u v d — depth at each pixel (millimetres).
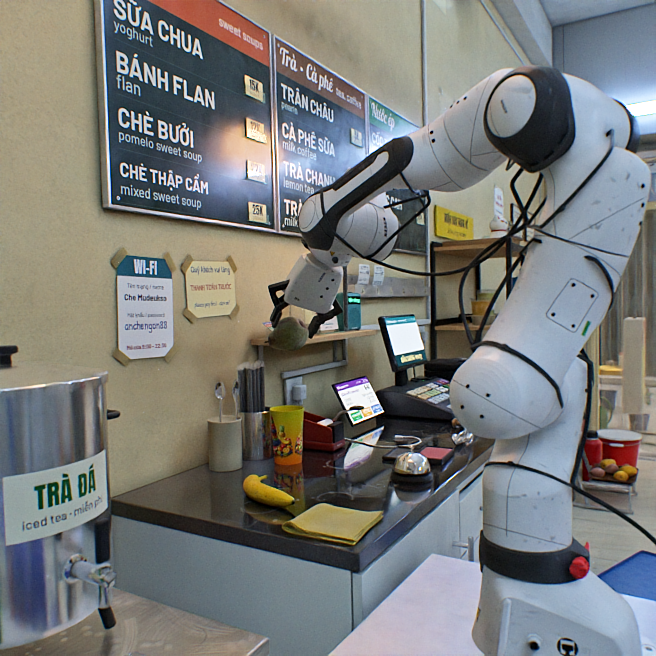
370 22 2160
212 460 1337
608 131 696
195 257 1382
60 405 730
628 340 5022
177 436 1333
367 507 1081
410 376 2490
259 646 829
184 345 1351
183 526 1063
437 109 2760
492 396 664
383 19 2255
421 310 2594
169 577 1090
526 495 724
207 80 1389
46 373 753
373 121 2142
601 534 3184
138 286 1231
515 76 677
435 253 2742
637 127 743
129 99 1192
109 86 1150
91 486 773
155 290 1271
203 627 878
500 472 756
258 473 1313
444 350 2850
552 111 650
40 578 715
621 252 667
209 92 1395
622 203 648
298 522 977
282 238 1684
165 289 1296
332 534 940
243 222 1504
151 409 1267
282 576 961
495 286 3638
